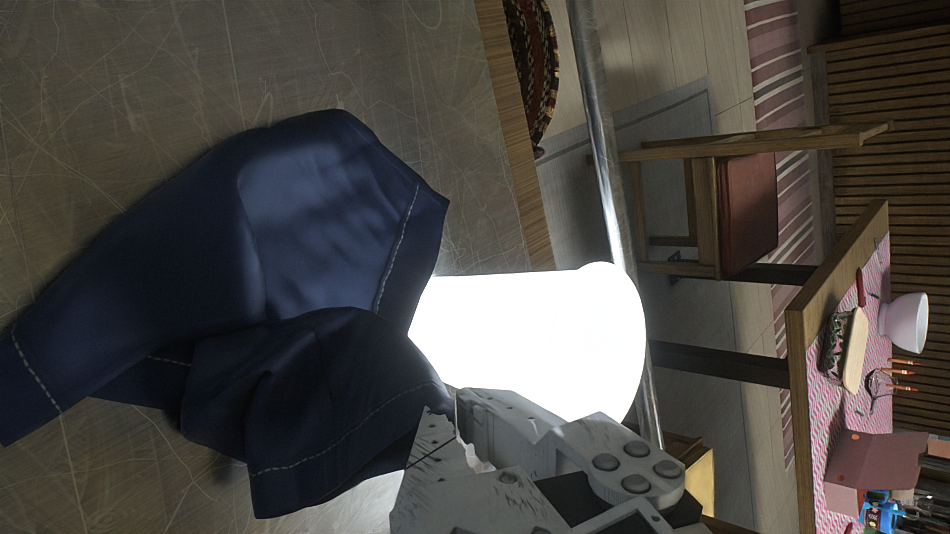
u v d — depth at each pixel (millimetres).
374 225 278
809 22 3648
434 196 298
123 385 207
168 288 206
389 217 283
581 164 2072
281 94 245
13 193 184
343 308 241
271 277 243
